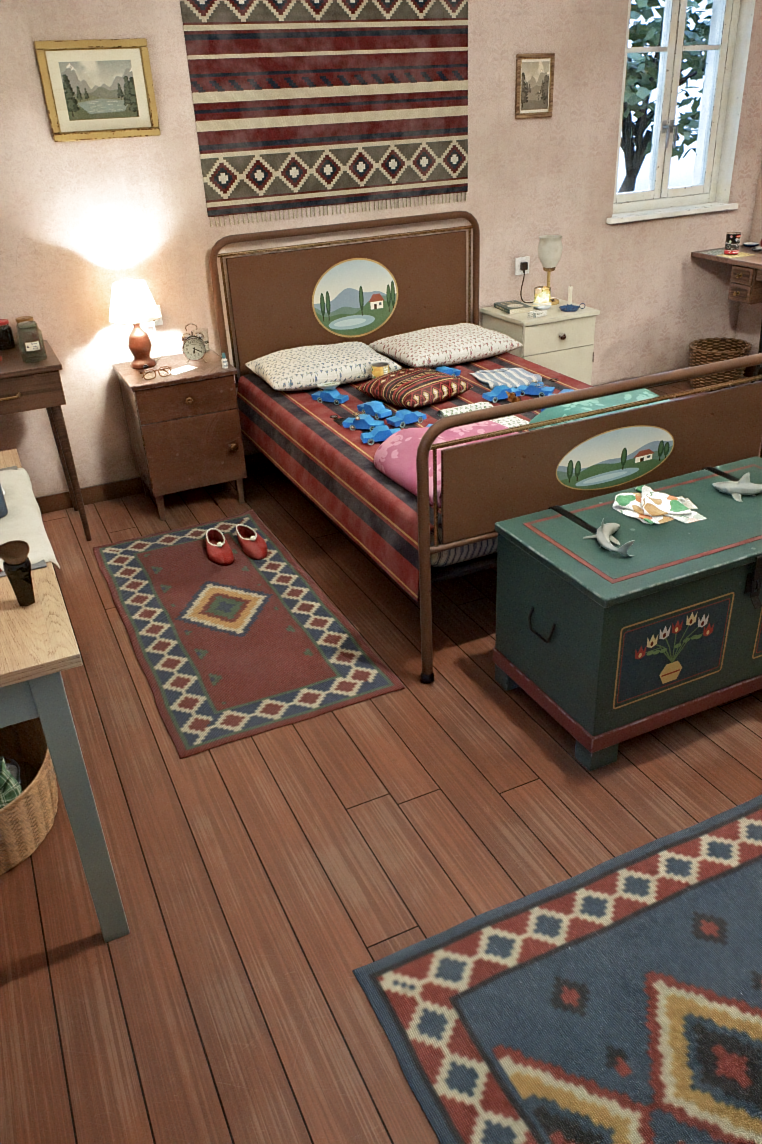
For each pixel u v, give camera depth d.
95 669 2.869
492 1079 1.619
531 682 2.499
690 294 5.076
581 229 4.587
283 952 1.886
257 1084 1.635
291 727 2.559
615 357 5.035
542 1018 1.721
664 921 1.907
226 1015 1.762
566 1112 1.562
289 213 3.908
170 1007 1.783
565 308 4.389
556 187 4.423
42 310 3.652
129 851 2.161
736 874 2.010
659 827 2.153
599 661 2.168
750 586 2.293
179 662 2.875
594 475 2.661
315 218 3.974
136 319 3.604
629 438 2.659
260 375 3.832
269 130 3.726
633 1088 1.594
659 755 2.383
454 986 1.791
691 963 1.813
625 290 4.869
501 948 1.865
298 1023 1.740
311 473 3.302
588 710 2.269
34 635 1.612
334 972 1.837
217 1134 1.559
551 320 4.241
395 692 2.686
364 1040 1.702
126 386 3.707
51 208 3.510
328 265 4.023
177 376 3.620
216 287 3.840
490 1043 1.681
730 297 4.706
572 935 1.886
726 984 1.768
